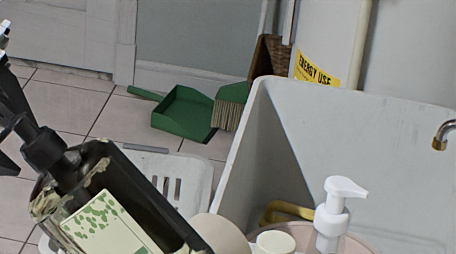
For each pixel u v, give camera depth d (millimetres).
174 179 2993
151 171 2994
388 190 2121
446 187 2080
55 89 3792
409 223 2142
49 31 3862
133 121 3625
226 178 1770
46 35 3874
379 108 2043
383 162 2095
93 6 3756
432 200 2103
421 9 1989
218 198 1721
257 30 3586
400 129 2051
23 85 3809
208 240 1301
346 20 2093
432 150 2051
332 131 2095
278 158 2159
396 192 2118
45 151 811
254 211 2216
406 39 2032
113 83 3845
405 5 1996
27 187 3270
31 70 3906
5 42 882
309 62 2231
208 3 3585
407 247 2135
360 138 2085
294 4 2299
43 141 810
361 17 2014
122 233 817
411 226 2144
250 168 2094
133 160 2989
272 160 2165
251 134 2033
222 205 1745
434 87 2075
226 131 3594
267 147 2153
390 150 2078
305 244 2006
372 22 2050
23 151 816
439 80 2065
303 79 2269
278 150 2150
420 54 2040
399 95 2100
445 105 2098
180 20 3650
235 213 1942
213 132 3582
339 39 2125
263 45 3192
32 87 3799
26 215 3148
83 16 3789
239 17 3579
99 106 3701
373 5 2032
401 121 2042
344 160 2118
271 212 2113
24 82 3827
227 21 3600
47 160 813
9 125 814
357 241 1959
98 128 3578
